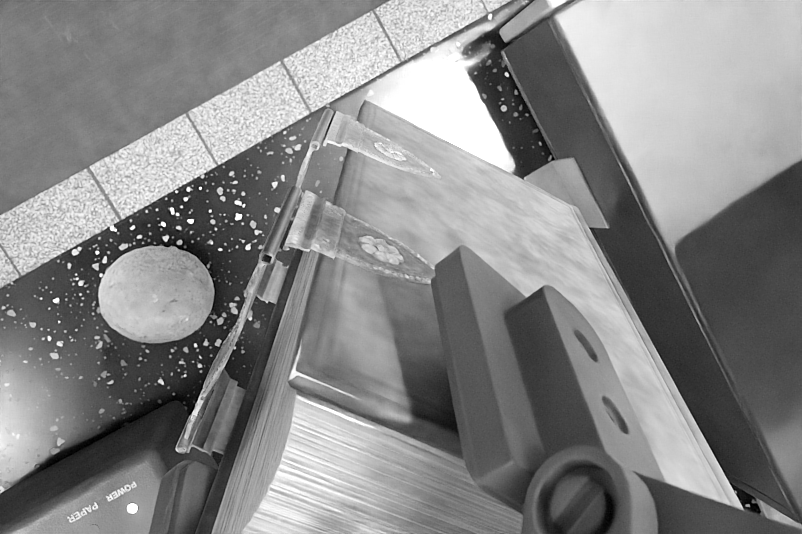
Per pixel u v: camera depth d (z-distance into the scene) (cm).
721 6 42.2
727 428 49.2
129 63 118.7
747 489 51.8
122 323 45.2
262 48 122.4
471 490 9.8
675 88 42.1
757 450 46.7
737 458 50.4
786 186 43.9
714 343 44.1
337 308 10.0
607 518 6.2
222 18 120.9
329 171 49.1
